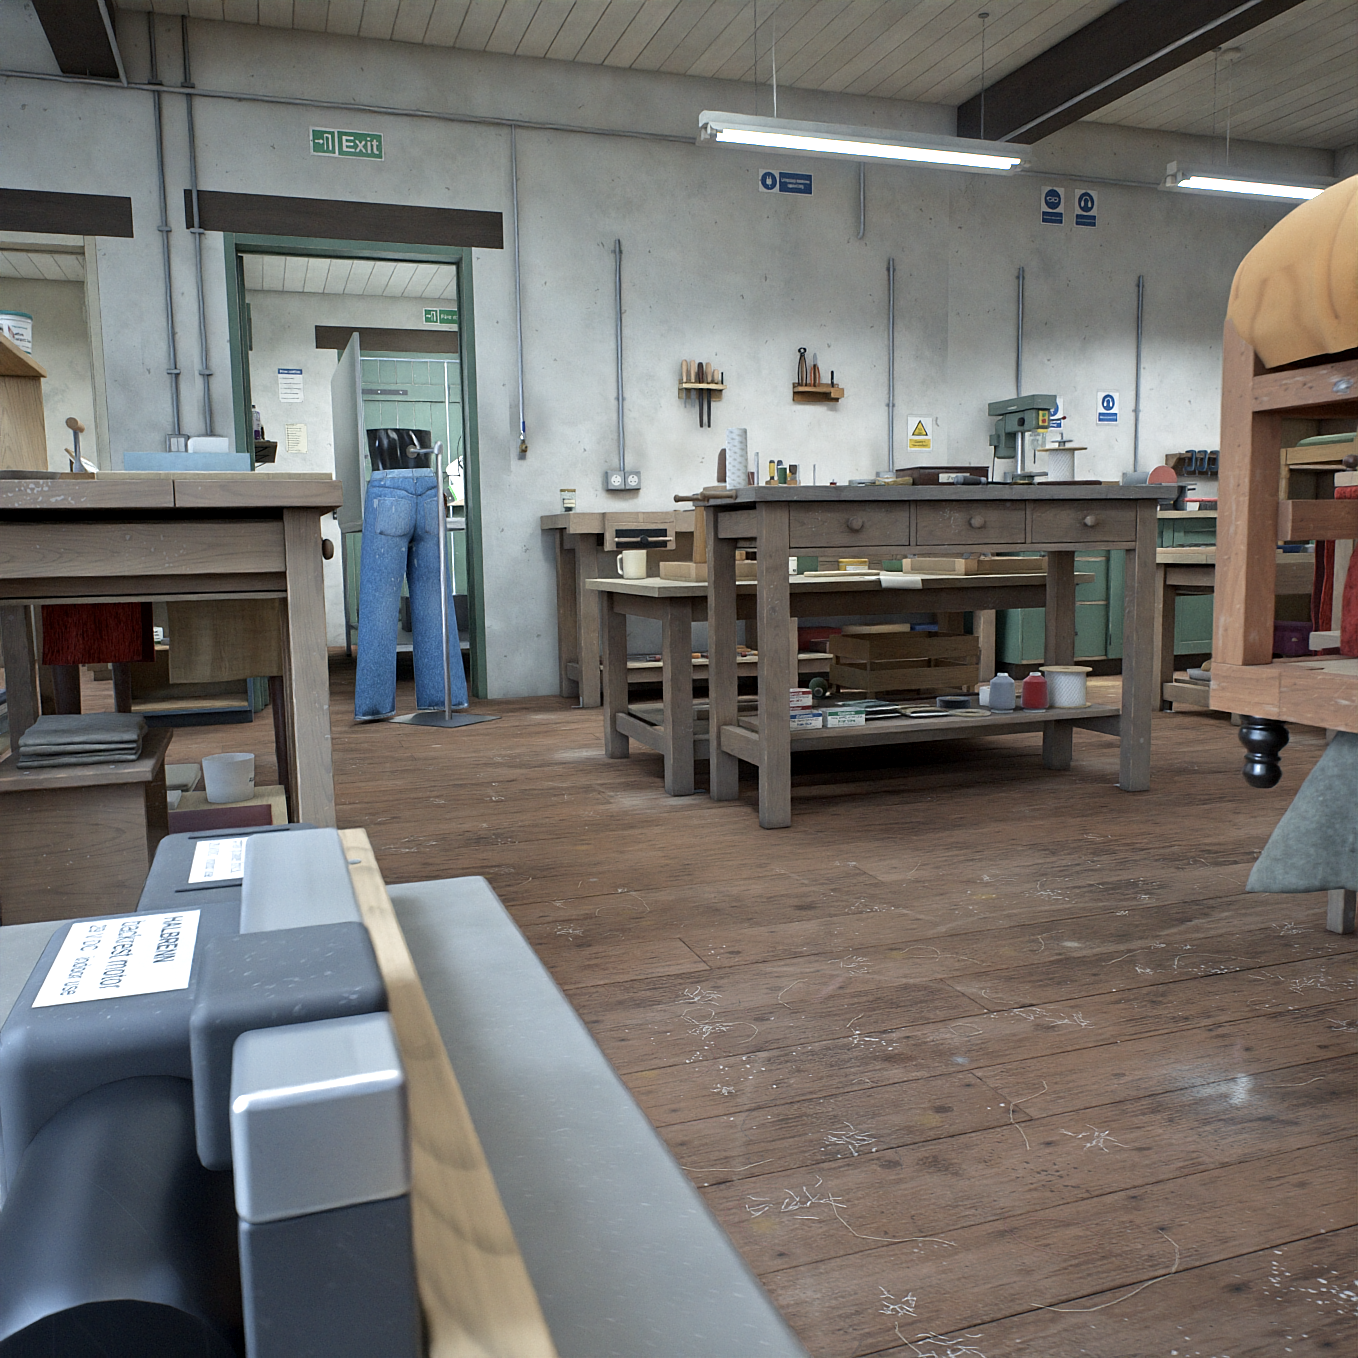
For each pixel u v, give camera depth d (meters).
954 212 6.329
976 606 3.795
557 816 3.270
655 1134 0.379
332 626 8.980
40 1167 0.259
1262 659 1.495
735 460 3.161
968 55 5.603
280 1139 0.204
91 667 6.865
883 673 4.098
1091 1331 1.121
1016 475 6.222
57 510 1.627
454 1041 0.452
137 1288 0.212
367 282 8.401
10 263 7.666
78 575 1.593
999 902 2.435
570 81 5.606
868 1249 1.258
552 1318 0.289
